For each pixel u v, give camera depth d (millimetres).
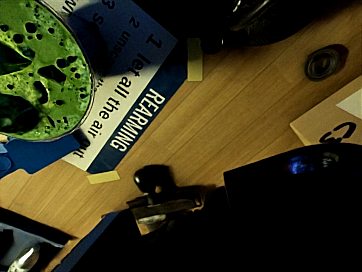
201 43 166
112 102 253
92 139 278
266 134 279
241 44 195
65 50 129
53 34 125
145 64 232
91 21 211
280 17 159
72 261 54
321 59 233
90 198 331
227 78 242
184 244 51
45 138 159
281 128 275
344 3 208
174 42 222
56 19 121
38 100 143
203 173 310
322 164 51
